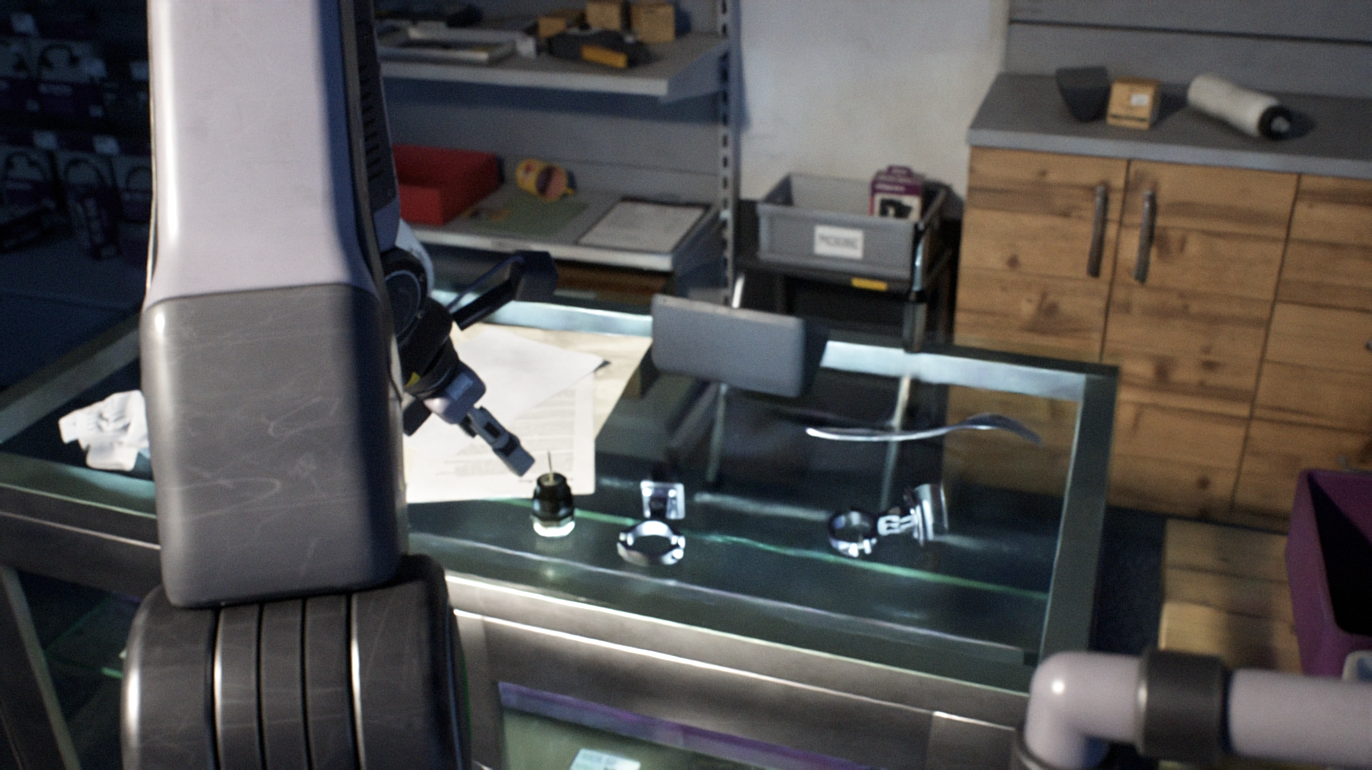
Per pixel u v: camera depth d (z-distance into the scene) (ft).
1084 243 7.737
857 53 9.157
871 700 2.804
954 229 9.510
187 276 1.266
